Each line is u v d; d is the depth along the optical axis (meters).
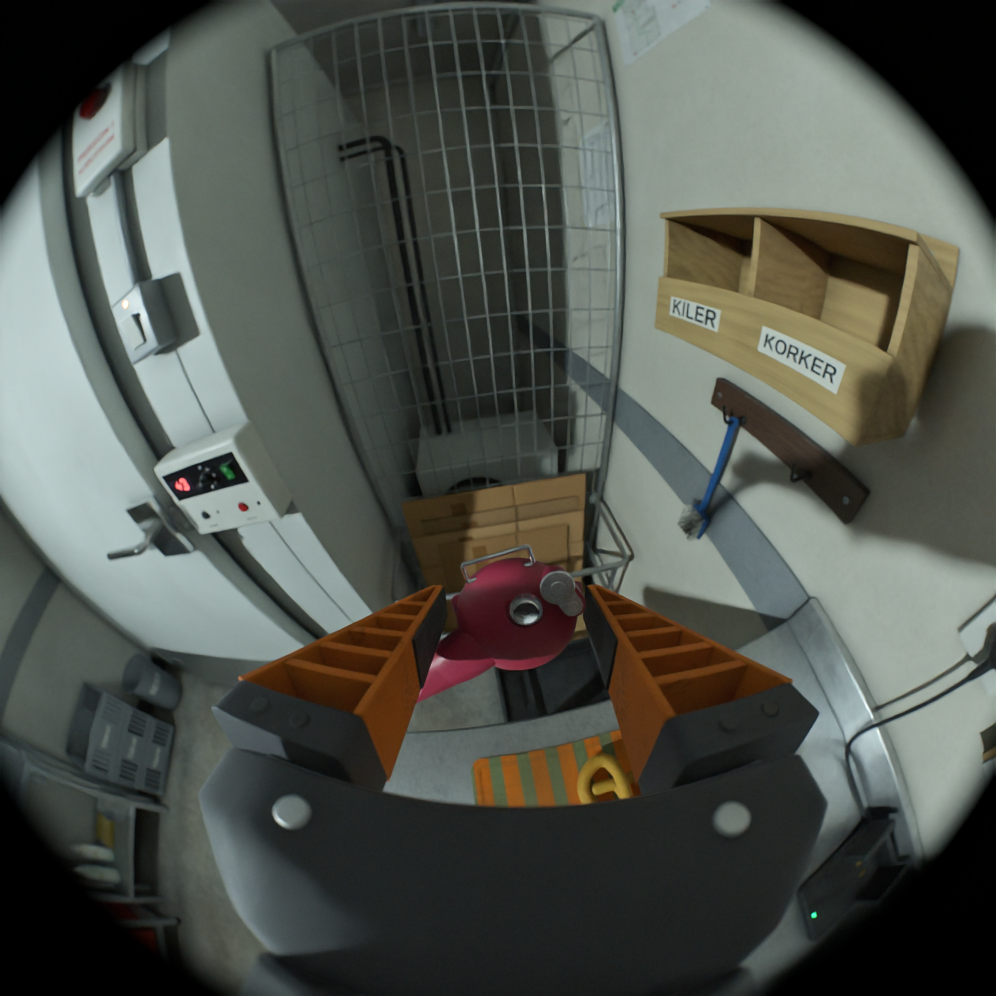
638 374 0.682
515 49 0.426
